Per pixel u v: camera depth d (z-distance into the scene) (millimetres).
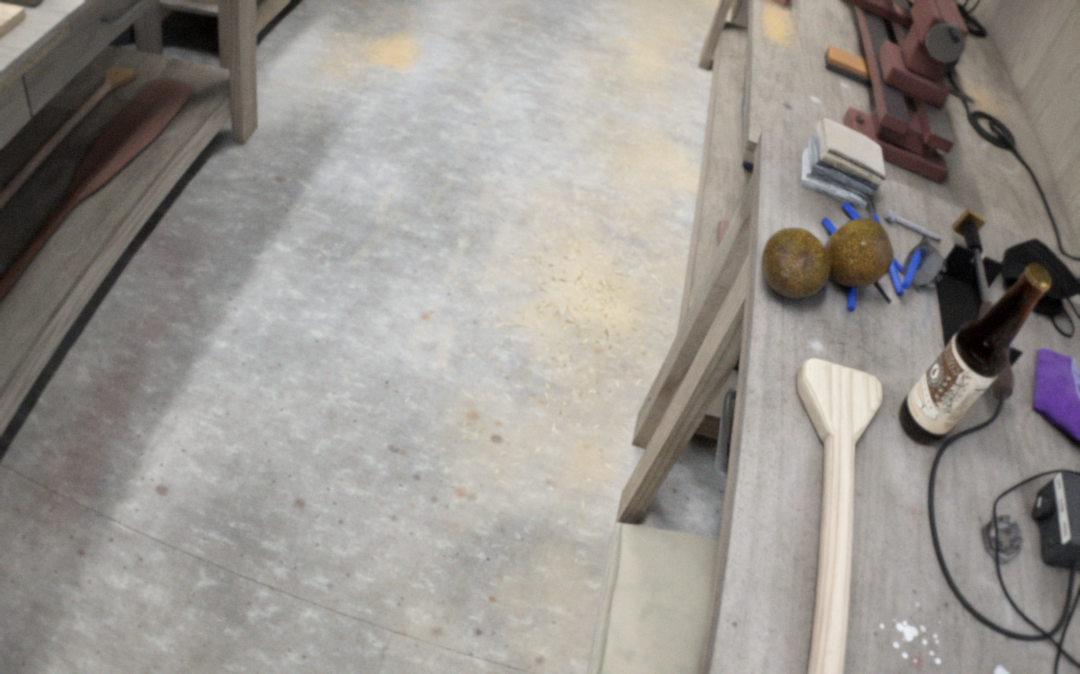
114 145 1846
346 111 2375
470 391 1831
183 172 1972
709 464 1816
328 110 2365
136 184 1803
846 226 850
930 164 1182
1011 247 988
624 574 1510
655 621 1467
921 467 759
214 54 2471
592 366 1934
